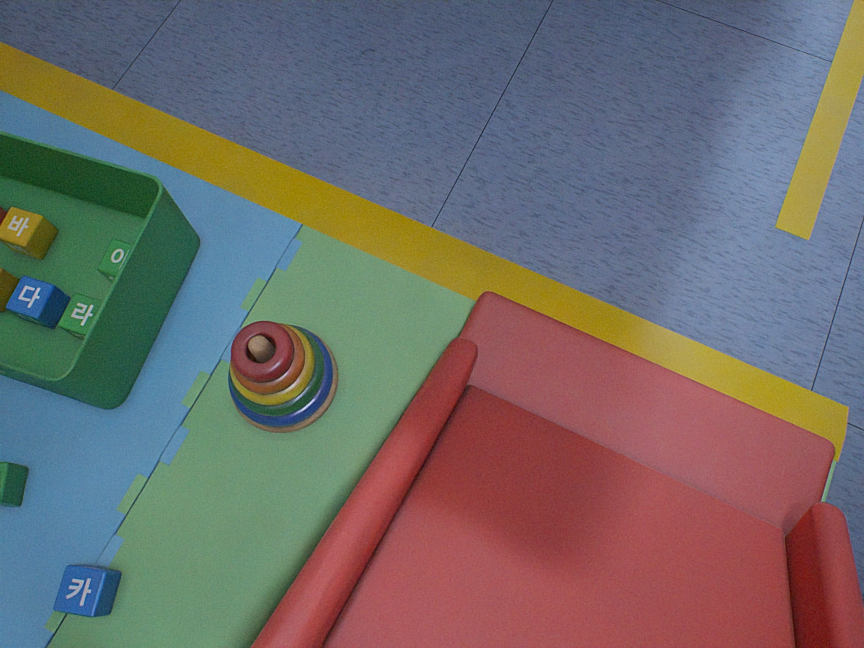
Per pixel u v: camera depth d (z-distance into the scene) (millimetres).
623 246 848
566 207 867
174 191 868
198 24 969
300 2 981
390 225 853
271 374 665
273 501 738
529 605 528
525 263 841
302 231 847
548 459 663
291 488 743
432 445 633
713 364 790
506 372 738
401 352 794
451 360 661
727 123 907
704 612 566
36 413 773
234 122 914
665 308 820
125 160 884
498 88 928
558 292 823
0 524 733
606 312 814
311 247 840
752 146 894
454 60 945
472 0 980
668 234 853
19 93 920
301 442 760
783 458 705
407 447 555
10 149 779
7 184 869
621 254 844
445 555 544
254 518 733
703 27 960
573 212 864
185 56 951
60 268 829
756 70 935
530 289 821
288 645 403
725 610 573
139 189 767
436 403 607
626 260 841
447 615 503
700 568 603
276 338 674
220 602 705
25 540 727
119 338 721
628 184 877
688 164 886
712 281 831
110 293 682
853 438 766
